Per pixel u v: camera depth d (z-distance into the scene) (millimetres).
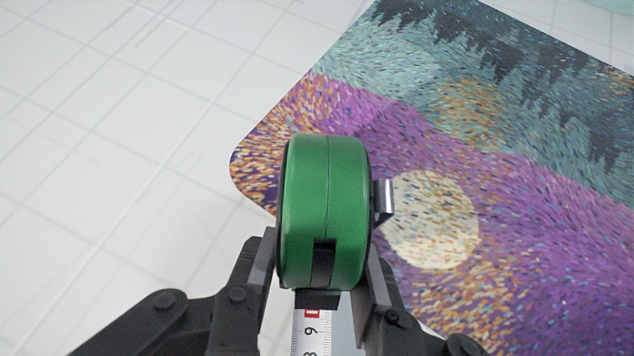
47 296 137
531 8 253
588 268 162
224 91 192
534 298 153
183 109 184
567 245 166
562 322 149
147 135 175
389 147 183
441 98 202
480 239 163
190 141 175
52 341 130
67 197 156
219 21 217
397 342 80
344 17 229
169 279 144
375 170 176
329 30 222
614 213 177
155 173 165
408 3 240
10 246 144
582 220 173
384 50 216
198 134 178
